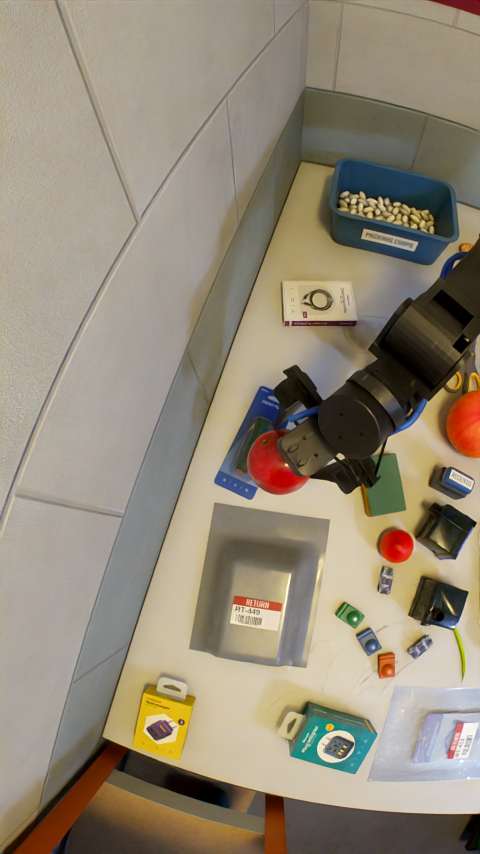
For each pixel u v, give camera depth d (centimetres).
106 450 35.5
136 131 23.4
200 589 61.9
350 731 47.9
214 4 24.0
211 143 36.3
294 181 89.2
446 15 43.0
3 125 13.2
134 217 27.9
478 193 80.1
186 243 39.6
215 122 35.2
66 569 32.6
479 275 30.1
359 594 60.1
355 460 44.8
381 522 63.5
